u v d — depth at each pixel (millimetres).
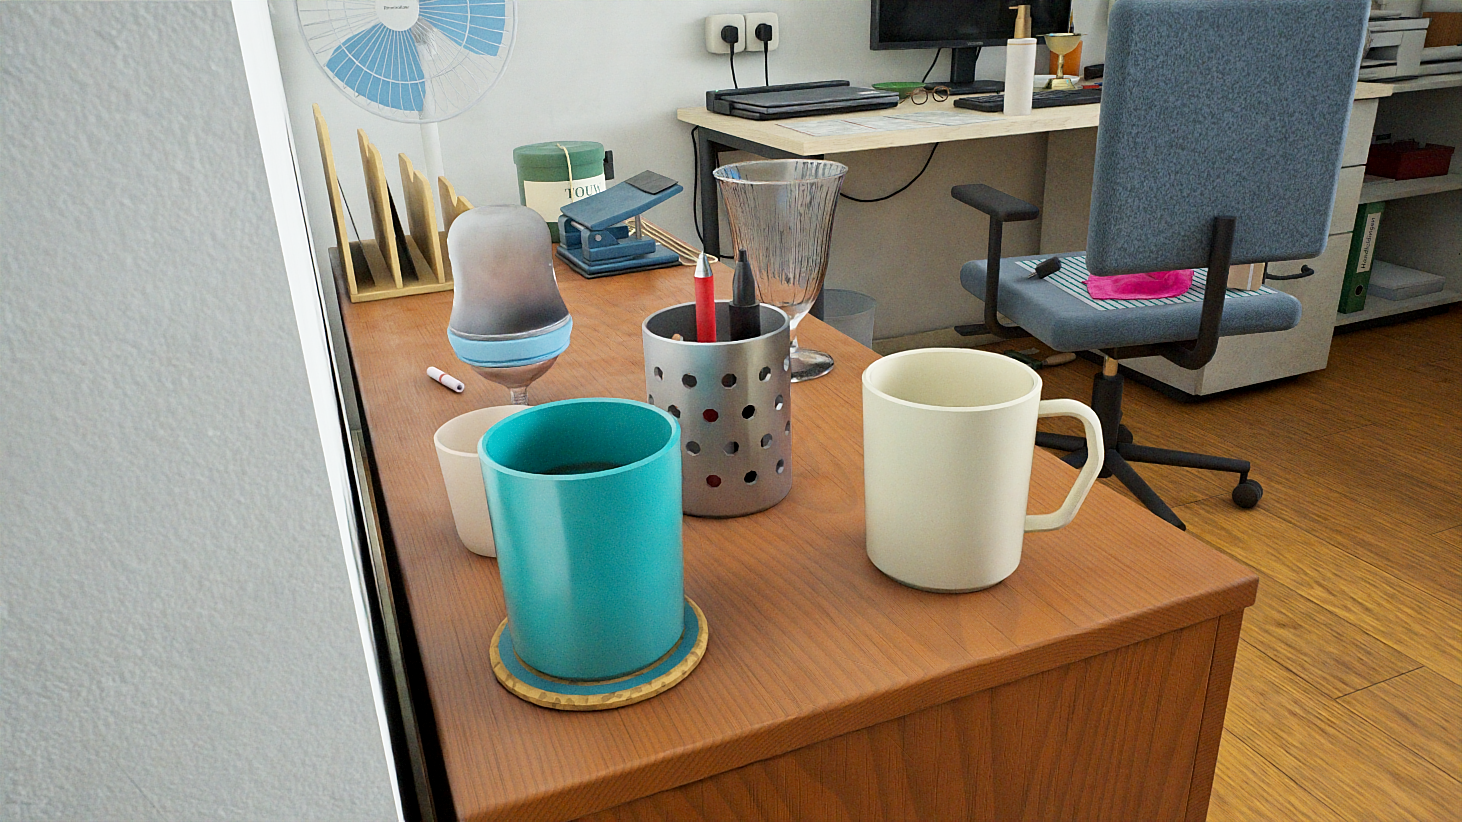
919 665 438
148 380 248
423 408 732
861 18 2576
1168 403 2598
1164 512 1883
